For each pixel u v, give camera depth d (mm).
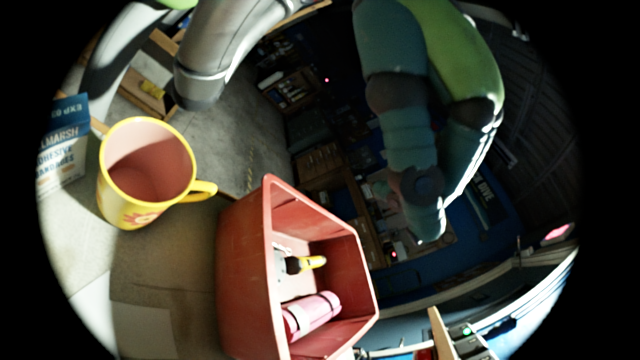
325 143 3256
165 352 69
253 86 3214
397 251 1853
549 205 835
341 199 2920
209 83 172
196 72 145
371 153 2826
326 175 2595
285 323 185
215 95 235
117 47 126
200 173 1296
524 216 1402
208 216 236
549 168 628
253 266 160
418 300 1122
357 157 2929
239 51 223
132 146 114
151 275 120
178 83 162
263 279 146
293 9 225
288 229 358
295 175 2940
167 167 149
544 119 623
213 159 1498
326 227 386
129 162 130
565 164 473
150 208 93
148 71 800
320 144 3015
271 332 112
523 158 1208
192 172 135
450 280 1371
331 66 5087
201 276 176
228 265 182
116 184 116
